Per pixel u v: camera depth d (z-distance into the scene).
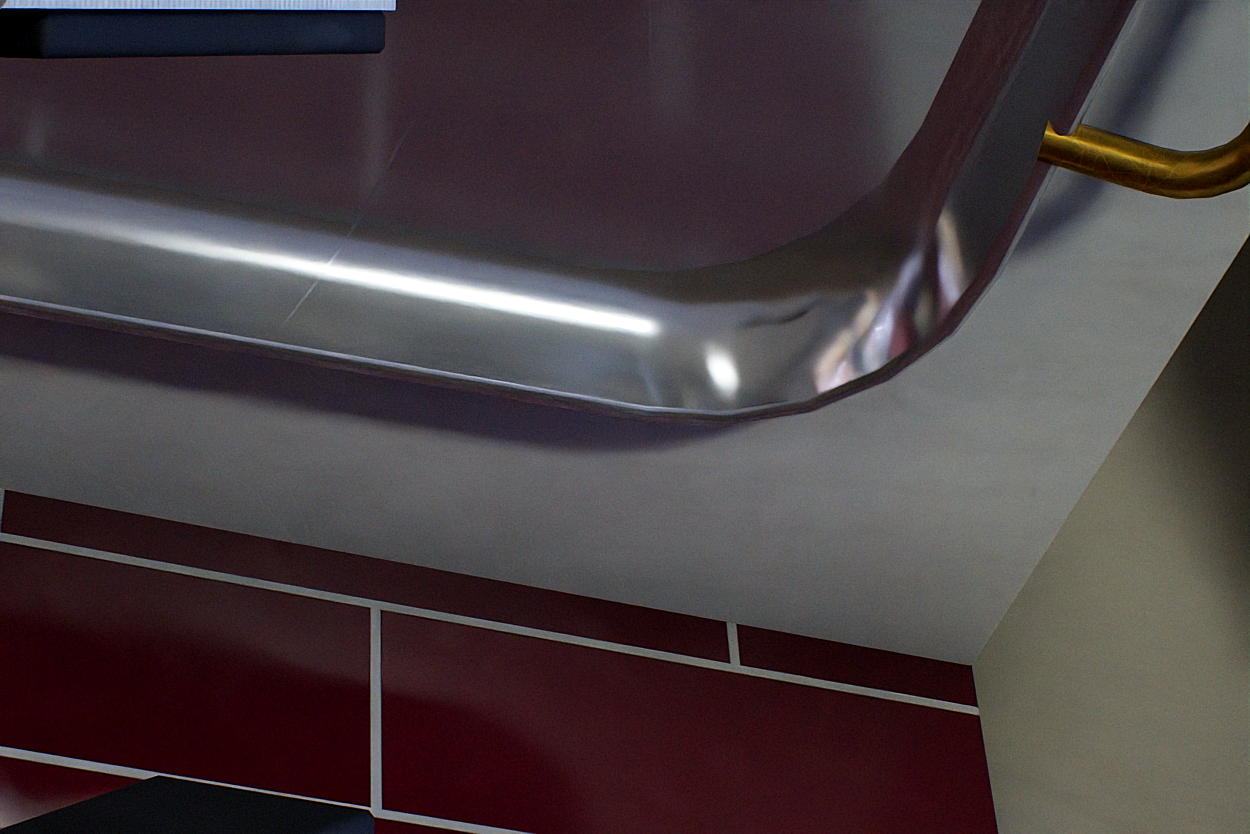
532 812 0.607
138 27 0.132
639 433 0.615
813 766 0.639
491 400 0.607
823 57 0.546
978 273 0.559
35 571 0.607
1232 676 0.708
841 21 0.540
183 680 0.601
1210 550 0.734
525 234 0.572
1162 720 0.692
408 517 0.629
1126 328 0.601
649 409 0.579
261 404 0.604
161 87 0.543
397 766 0.604
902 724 0.654
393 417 0.609
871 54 0.546
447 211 0.567
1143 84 0.558
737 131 0.557
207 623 0.612
